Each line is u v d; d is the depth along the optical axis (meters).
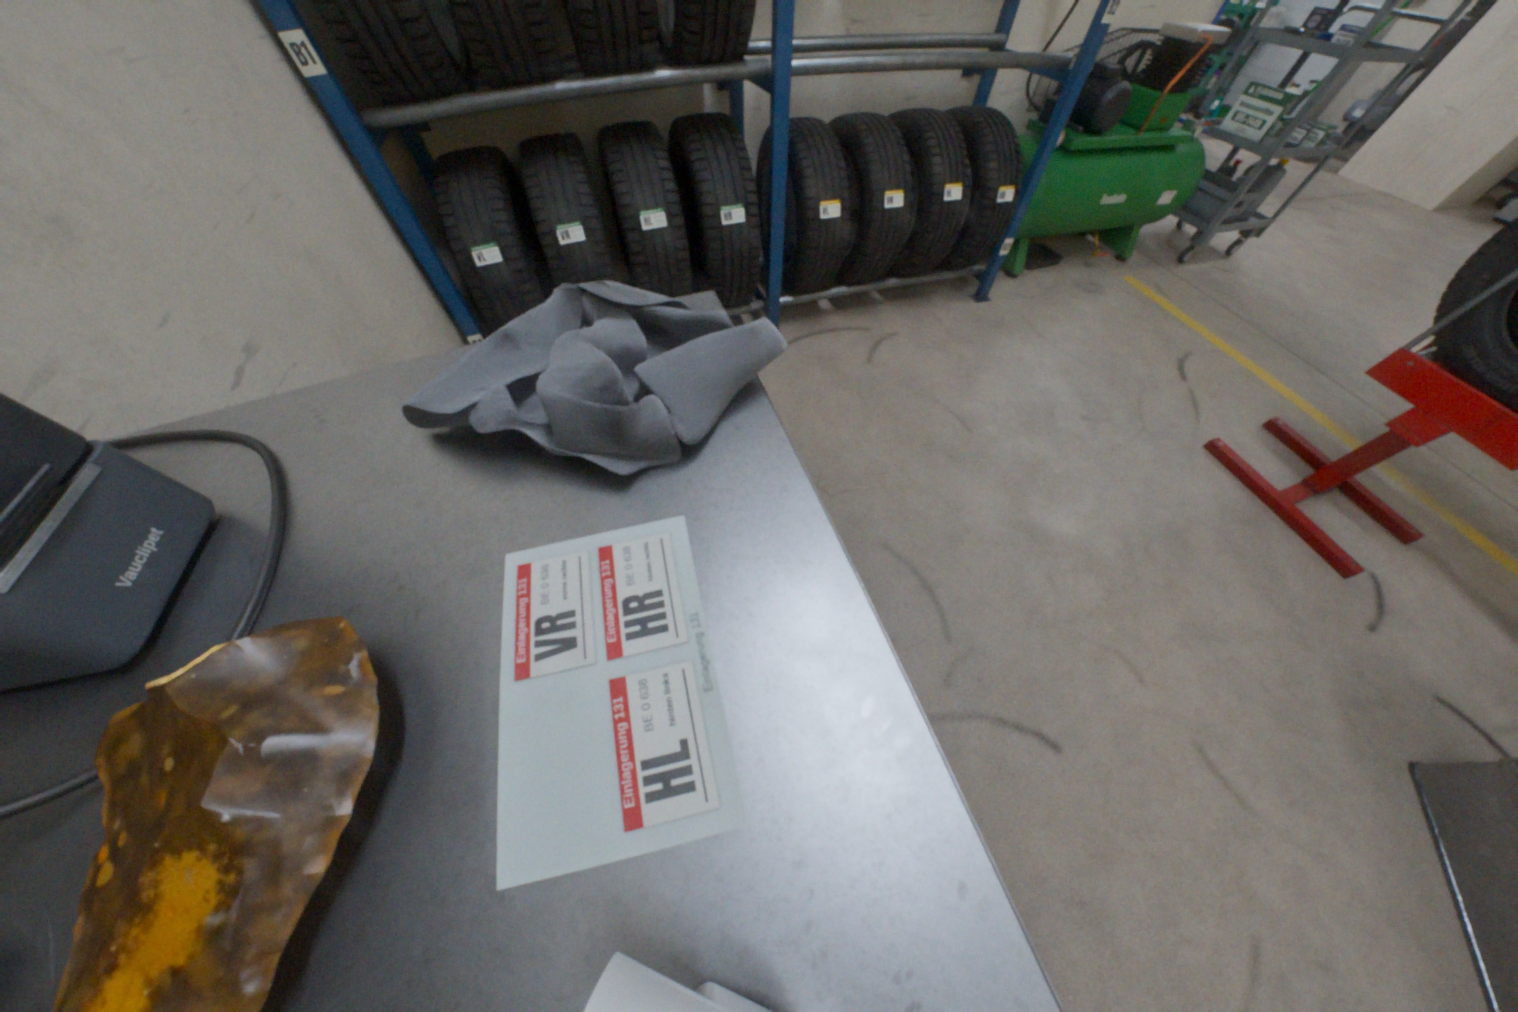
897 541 1.270
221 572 0.246
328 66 0.801
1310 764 0.911
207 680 0.157
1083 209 1.828
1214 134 1.904
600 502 0.273
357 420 0.319
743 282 1.480
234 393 0.538
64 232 0.380
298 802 0.152
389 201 1.006
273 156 0.697
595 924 0.160
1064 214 1.824
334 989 0.146
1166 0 1.597
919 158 1.431
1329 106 3.556
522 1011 0.145
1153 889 0.802
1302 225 2.620
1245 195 1.951
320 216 0.796
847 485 1.382
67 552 0.188
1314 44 1.511
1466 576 1.169
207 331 0.516
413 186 1.268
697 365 0.274
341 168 0.901
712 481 0.281
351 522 0.267
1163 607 1.141
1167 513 1.314
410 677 0.213
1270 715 0.975
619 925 0.160
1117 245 2.212
